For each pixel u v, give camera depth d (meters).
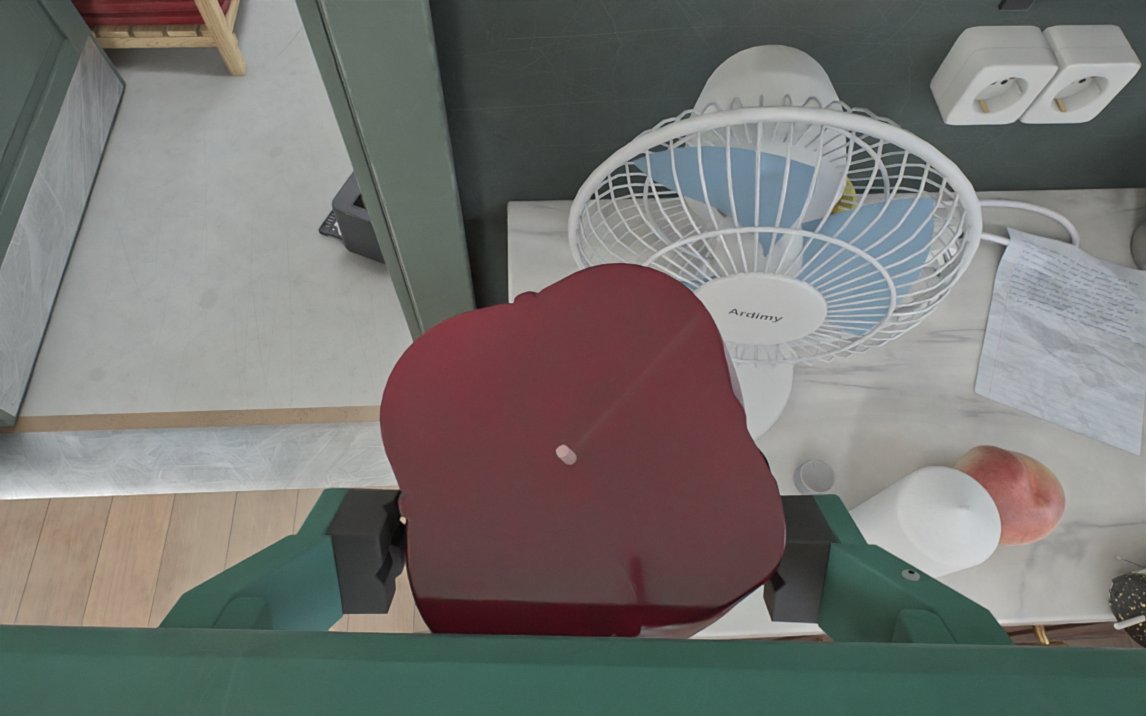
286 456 1.501
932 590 0.108
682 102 0.645
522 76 0.610
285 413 1.551
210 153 1.885
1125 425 0.652
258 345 1.626
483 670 0.084
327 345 1.630
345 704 0.080
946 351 0.684
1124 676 0.083
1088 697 0.080
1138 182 0.778
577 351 0.130
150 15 1.896
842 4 0.560
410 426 0.129
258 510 1.453
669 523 0.120
